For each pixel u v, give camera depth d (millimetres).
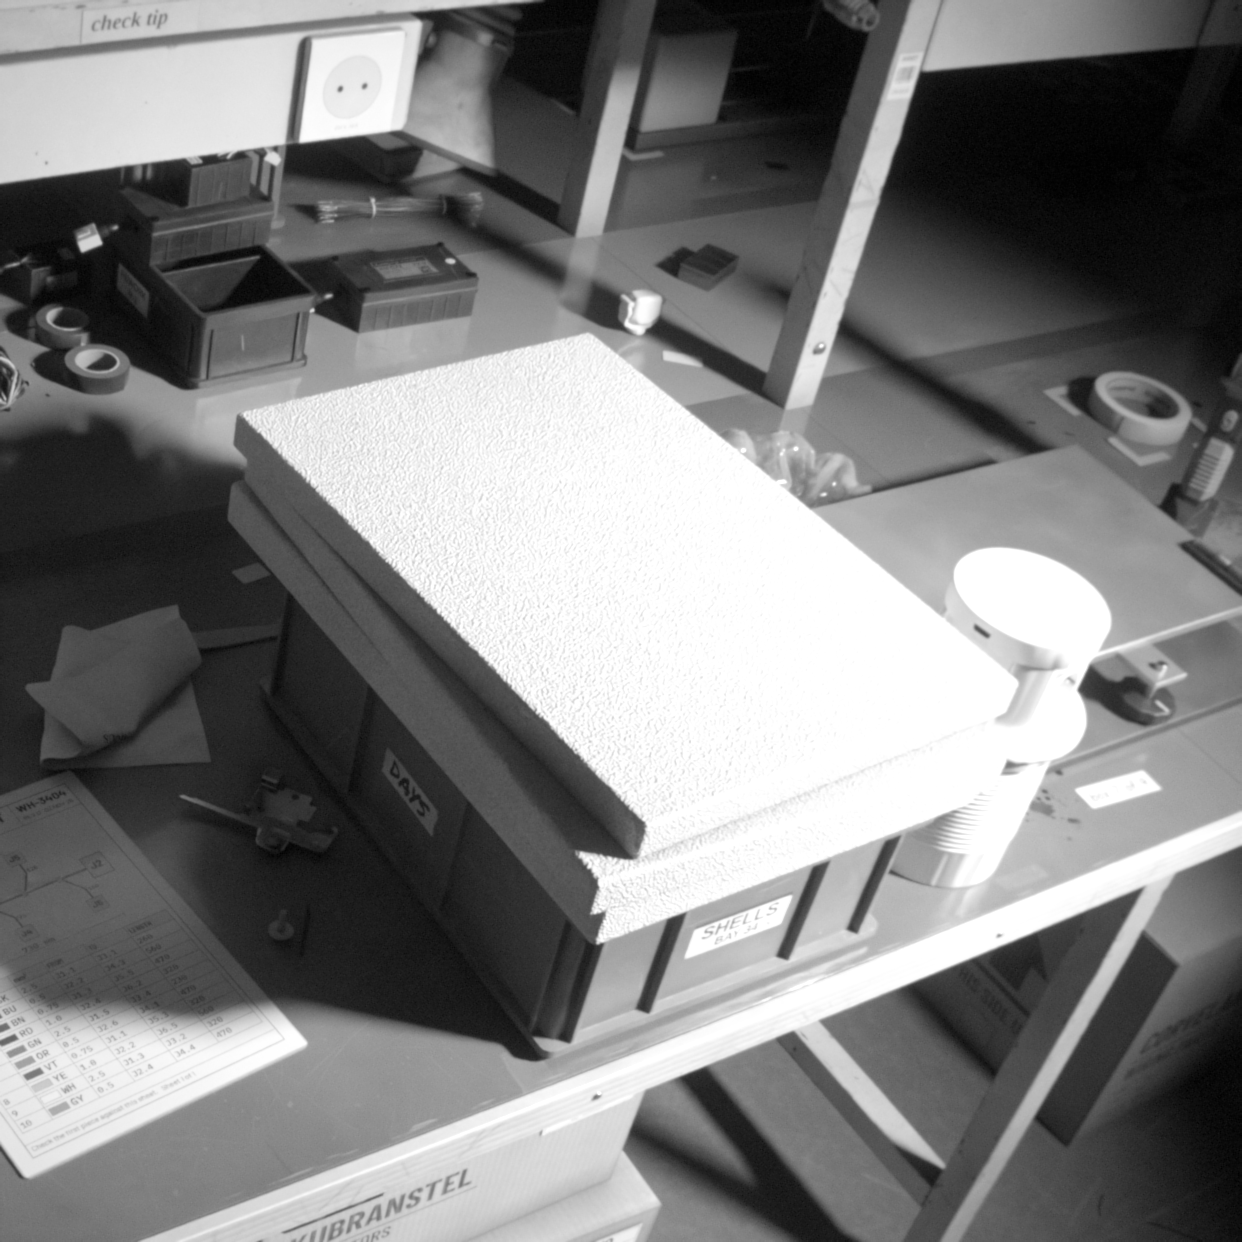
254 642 1634
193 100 1440
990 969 2408
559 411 1498
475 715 1273
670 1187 2268
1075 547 1765
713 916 1329
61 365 1917
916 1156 2119
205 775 1511
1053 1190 2317
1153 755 1652
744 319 2134
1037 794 1598
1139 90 2799
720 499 1433
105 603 1651
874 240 2318
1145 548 1778
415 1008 1361
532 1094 1316
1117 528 1797
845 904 1413
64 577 1671
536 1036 1336
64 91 1386
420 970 1387
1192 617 1705
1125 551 1770
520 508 1396
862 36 2598
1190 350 2211
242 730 1552
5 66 1352
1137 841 1568
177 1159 1249
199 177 1882
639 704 1251
